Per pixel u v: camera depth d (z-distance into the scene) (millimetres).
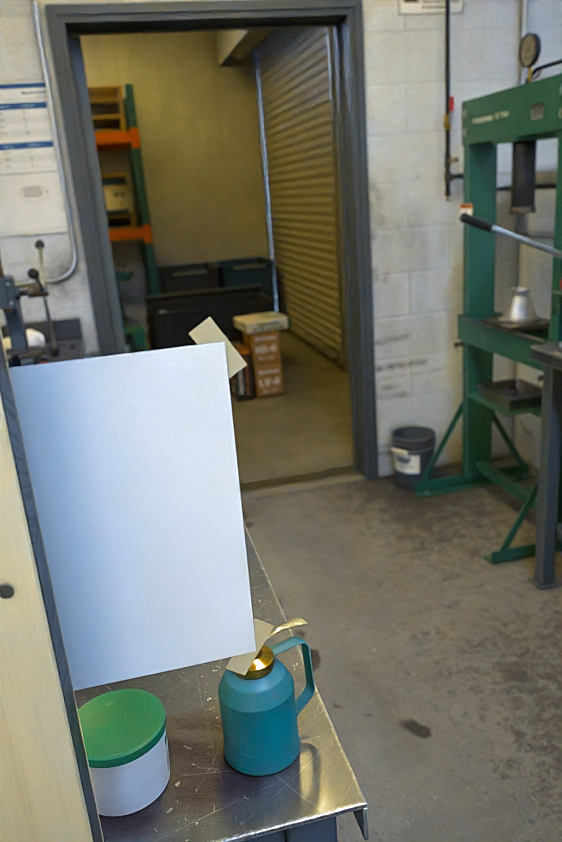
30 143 2780
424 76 3067
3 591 445
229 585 553
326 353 6126
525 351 2676
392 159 3139
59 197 2860
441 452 3342
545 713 1942
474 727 1912
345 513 3221
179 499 523
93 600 530
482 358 3188
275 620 944
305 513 3253
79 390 482
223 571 548
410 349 3426
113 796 651
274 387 5125
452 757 1819
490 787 1721
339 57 3073
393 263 3279
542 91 2364
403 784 1750
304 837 675
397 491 3407
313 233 6123
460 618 2389
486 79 3135
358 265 3238
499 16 3068
